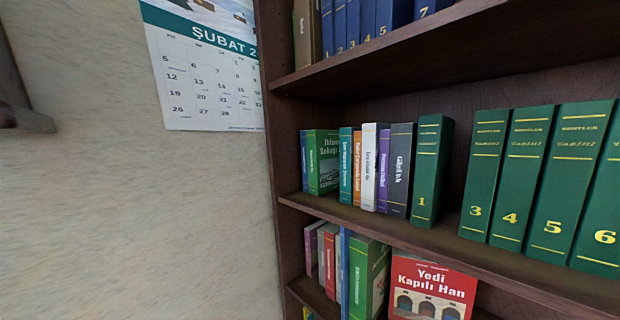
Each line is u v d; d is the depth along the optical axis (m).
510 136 0.187
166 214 0.322
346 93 0.406
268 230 0.492
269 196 0.481
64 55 0.227
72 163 0.241
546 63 0.258
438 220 0.282
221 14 0.340
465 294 0.308
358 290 0.327
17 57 0.205
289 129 0.420
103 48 0.249
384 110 0.462
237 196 0.416
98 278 0.271
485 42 0.196
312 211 0.340
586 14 0.154
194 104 0.326
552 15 0.154
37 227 0.227
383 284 0.381
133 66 0.272
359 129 0.342
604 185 0.154
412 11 0.300
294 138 0.434
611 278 0.160
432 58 0.234
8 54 0.191
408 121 0.428
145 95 0.285
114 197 0.273
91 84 0.245
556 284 0.157
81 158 0.246
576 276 0.165
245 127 0.401
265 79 0.361
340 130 0.337
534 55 0.231
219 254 0.401
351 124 0.536
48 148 0.227
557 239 0.176
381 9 0.253
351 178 0.342
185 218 0.345
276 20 0.363
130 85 0.272
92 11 0.239
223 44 0.349
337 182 0.466
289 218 0.453
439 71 0.281
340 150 0.345
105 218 0.269
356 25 0.283
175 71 0.301
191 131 0.335
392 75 0.295
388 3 0.245
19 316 0.225
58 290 0.245
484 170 0.206
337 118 0.551
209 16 0.326
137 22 0.270
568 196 0.167
